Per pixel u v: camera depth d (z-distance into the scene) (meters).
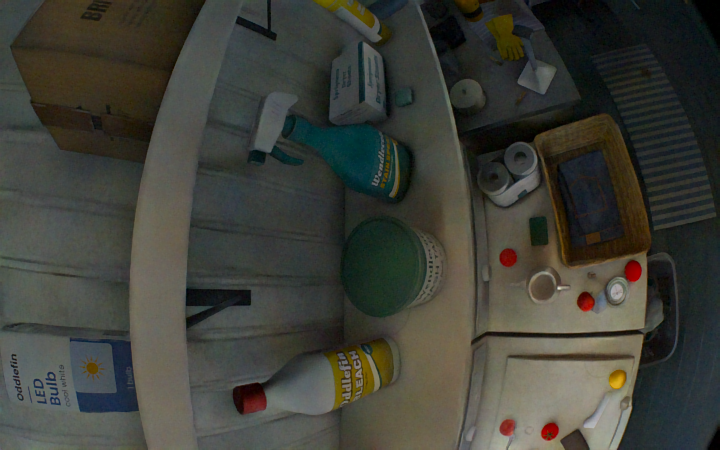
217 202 0.366
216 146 0.371
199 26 0.095
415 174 0.409
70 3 0.066
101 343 0.132
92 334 0.138
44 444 0.131
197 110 0.095
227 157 0.382
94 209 0.250
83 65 0.093
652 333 0.564
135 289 0.075
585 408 0.422
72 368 0.111
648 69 0.490
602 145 0.495
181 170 0.090
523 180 0.623
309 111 0.505
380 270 0.332
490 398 0.725
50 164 0.207
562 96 0.602
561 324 0.589
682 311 0.406
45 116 0.127
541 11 1.099
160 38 0.116
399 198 0.414
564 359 0.540
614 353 0.409
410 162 0.418
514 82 0.755
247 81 0.414
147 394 0.071
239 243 0.383
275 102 0.267
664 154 0.550
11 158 0.163
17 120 0.162
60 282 0.211
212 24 0.100
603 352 0.444
